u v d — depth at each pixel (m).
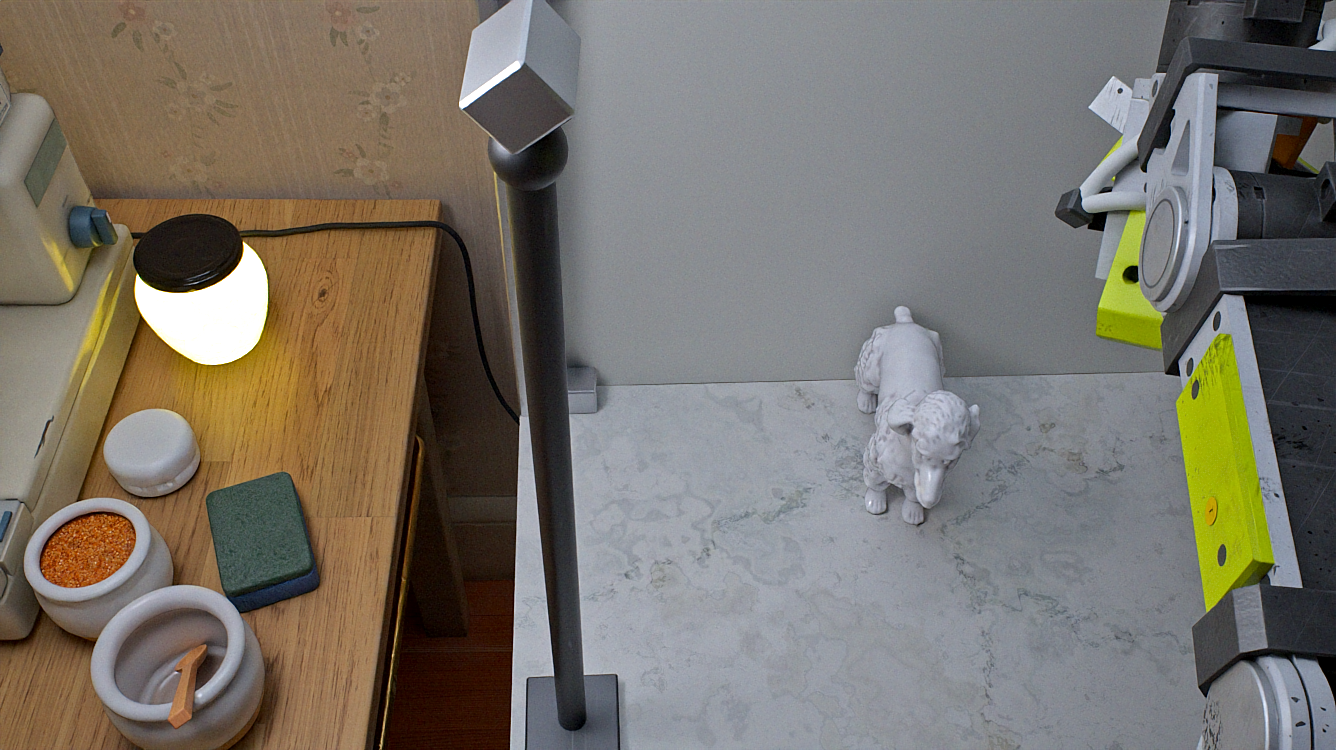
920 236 0.849
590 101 0.745
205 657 0.828
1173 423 0.948
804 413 0.945
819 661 0.808
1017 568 0.859
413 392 1.024
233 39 1.064
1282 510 0.337
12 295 0.945
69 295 0.957
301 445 0.983
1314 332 0.381
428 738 1.595
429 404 1.353
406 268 1.117
